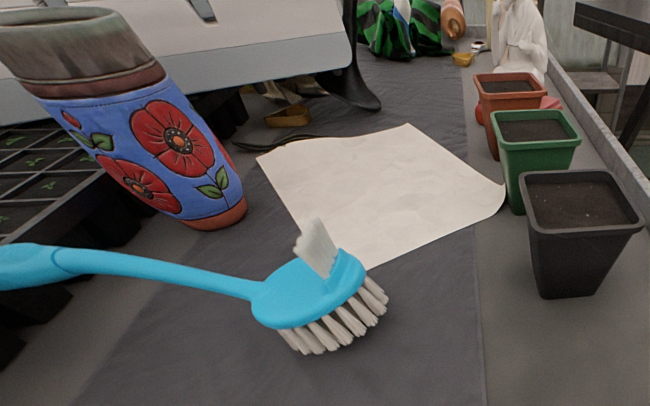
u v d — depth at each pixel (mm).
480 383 195
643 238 293
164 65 297
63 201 216
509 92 314
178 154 225
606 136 378
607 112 2177
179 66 301
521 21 358
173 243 268
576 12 614
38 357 197
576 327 226
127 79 194
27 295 200
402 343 211
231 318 219
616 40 553
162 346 203
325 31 333
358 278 181
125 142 206
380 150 381
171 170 226
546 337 219
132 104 199
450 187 335
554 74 563
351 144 388
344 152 375
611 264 211
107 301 227
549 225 190
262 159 349
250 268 250
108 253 158
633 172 324
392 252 267
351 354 204
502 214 310
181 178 232
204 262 253
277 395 185
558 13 2682
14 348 194
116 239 254
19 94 269
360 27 618
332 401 184
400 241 276
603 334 223
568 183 221
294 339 187
